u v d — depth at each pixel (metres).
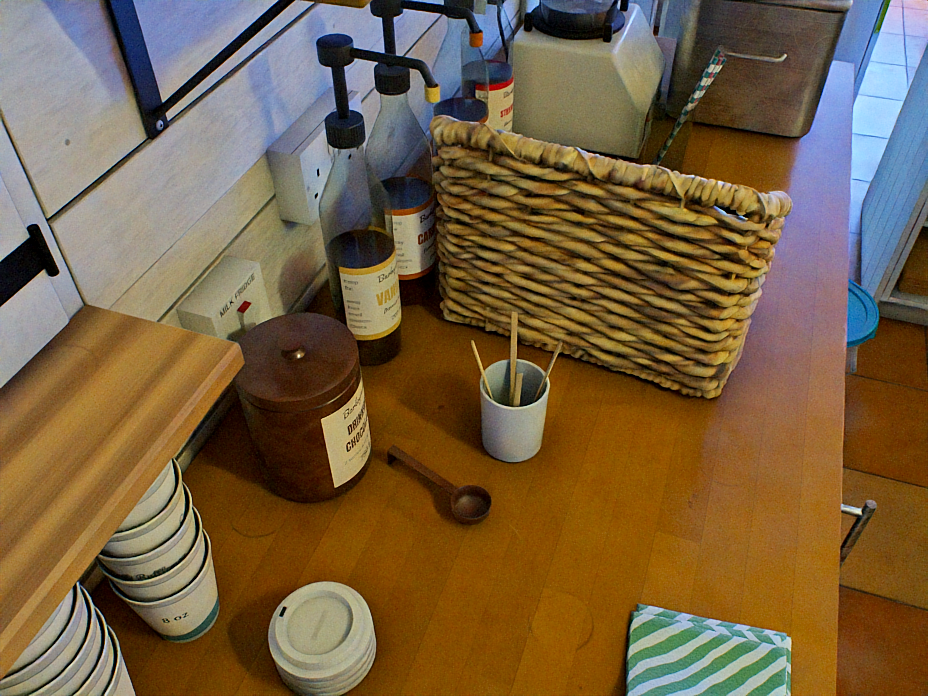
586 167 0.748
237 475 0.814
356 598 0.672
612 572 0.733
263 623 0.701
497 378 0.817
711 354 0.827
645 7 3.567
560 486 0.801
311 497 0.780
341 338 0.732
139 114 0.643
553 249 0.835
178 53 0.670
